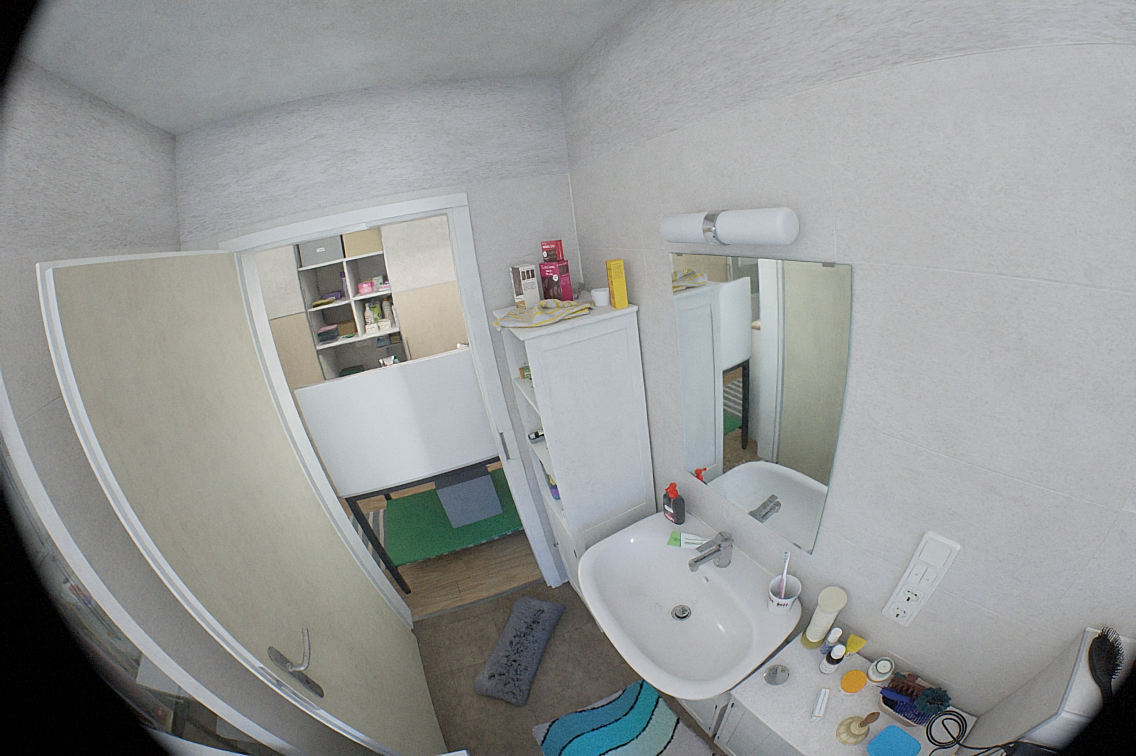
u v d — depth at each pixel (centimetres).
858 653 51.4
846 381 58.1
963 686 22.8
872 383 53.3
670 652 68.5
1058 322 24.8
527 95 132.6
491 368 136.4
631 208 110.0
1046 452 25.1
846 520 59.0
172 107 50.5
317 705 30.2
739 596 75.6
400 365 144.6
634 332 118.7
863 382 54.9
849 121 48.1
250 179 86.0
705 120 75.9
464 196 124.5
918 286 44.1
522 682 97.8
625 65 97.7
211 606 23.8
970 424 37.2
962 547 35.4
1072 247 22.1
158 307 40.3
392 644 91.5
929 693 26.9
